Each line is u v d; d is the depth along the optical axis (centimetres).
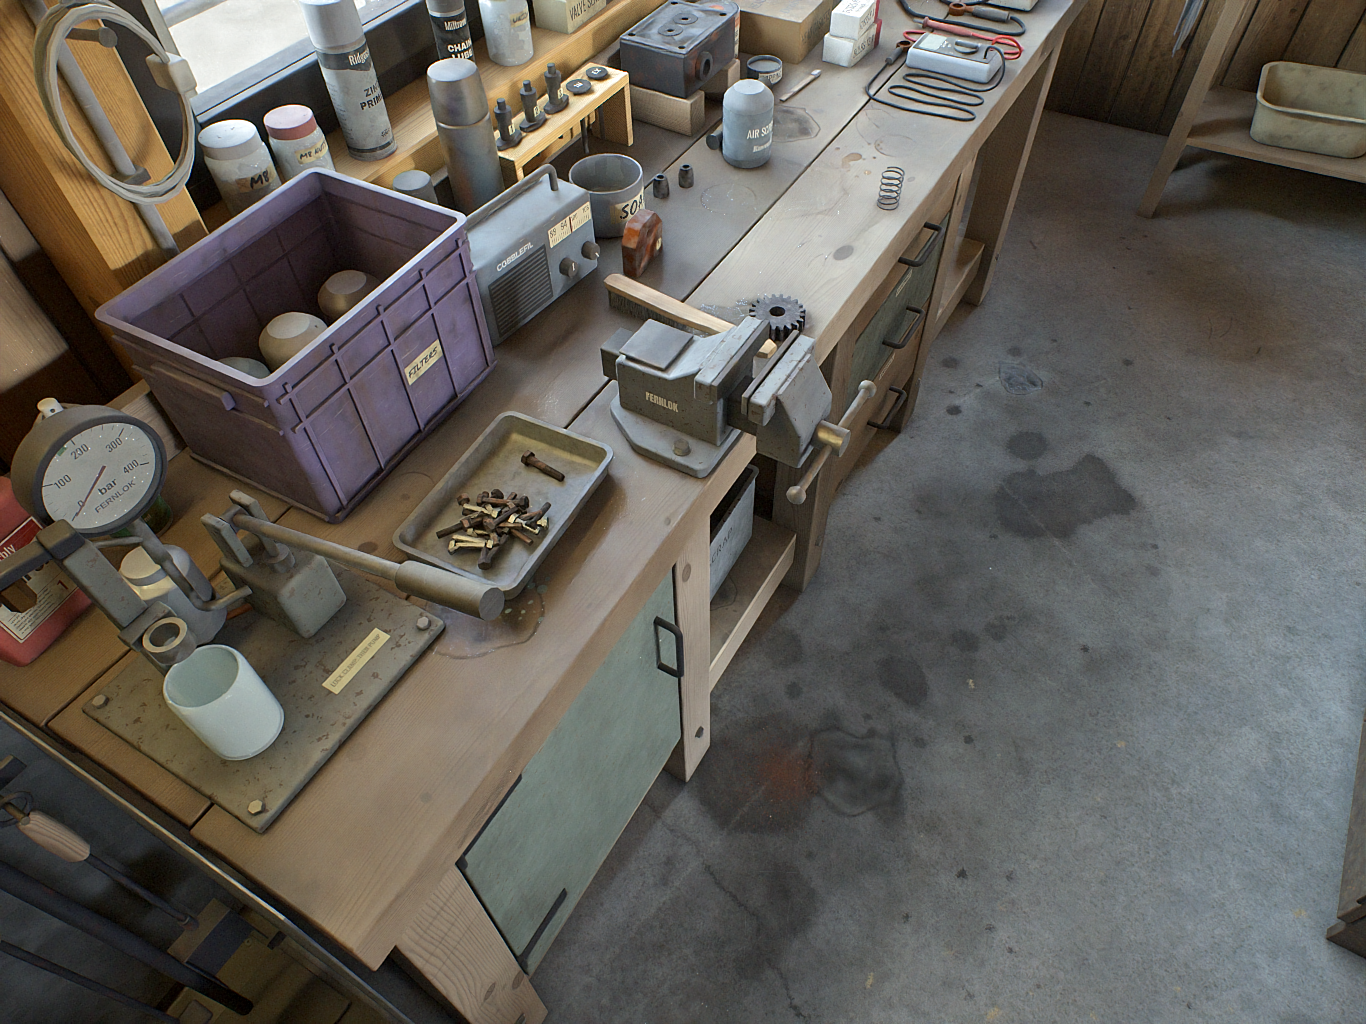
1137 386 238.6
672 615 126.1
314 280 116.1
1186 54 297.3
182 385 92.7
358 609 94.7
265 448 96.9
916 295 183.8
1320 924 155.6
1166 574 200.9
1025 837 165.2
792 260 133.5
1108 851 163.5
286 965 153.0
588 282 131.2
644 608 115.0
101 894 127.8
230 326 107.5
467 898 100.3
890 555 205.6
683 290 129.6
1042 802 169.2
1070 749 175.6
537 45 148.4
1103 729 178.1
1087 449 224.9
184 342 102.9
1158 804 168.7
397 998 150.9
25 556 66.1
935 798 170.0
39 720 89.0
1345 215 283.8
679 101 152.6
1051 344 249.8
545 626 94.4
